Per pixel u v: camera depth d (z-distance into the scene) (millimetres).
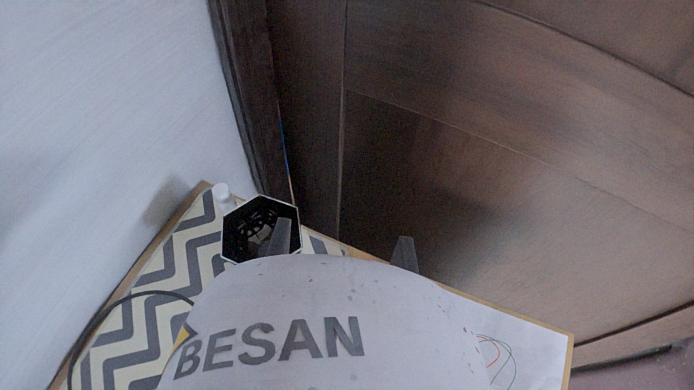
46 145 181
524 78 281
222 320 55
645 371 541
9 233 169
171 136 307
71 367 232
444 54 304
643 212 324
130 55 222
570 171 331
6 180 158
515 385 257
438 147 417
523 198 412
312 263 66
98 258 261
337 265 66
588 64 238
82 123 204
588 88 254
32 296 197
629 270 405
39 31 147
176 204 353
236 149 435
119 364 245
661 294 404
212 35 302
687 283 359
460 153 407
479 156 396
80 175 218
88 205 234
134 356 252
